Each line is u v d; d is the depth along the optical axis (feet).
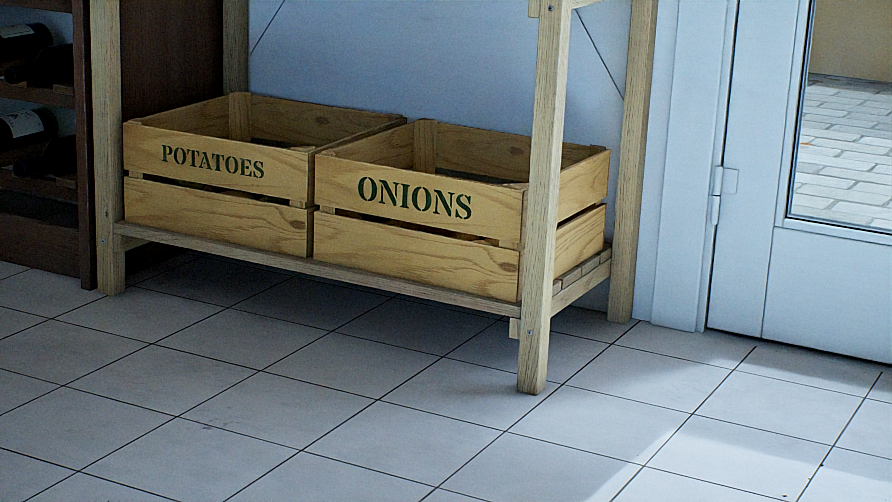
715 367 7.568
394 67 8.550
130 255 8.540
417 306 8.269
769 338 7.896
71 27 9.586
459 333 7.884
